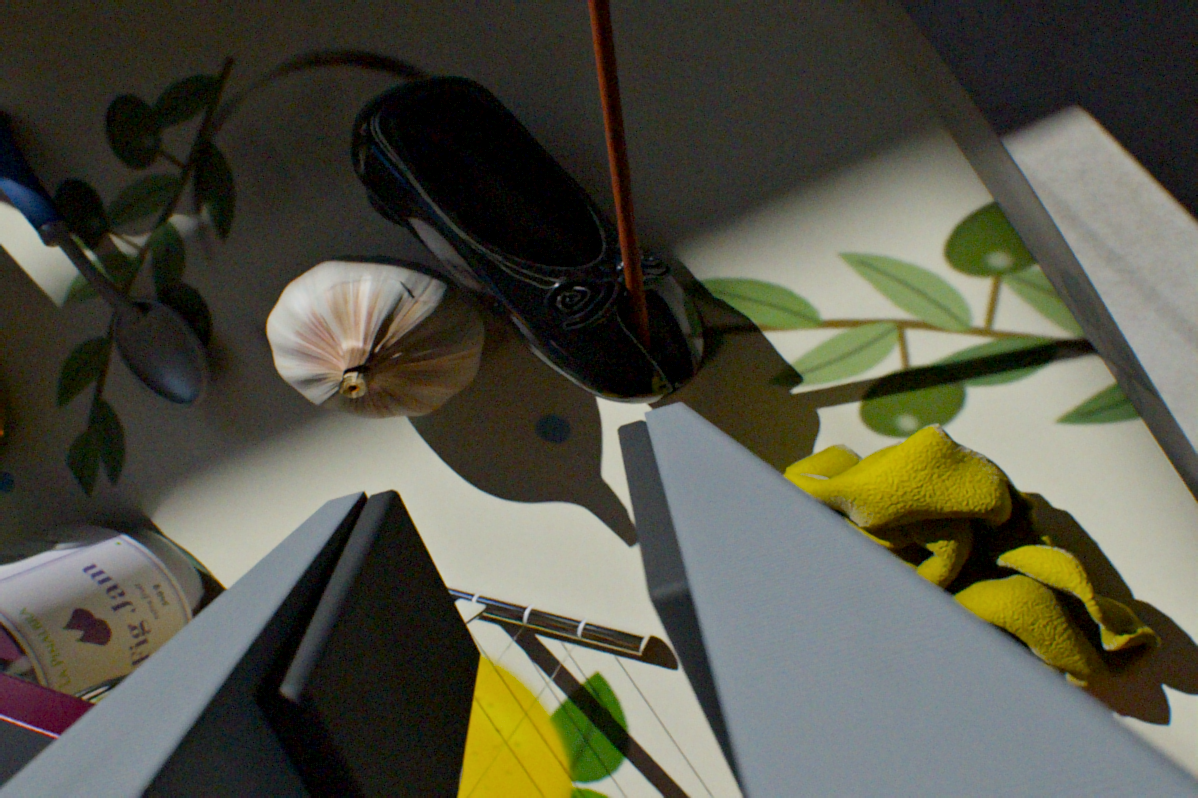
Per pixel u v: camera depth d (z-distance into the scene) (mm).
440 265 374
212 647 57
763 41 323
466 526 393
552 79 347
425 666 72
